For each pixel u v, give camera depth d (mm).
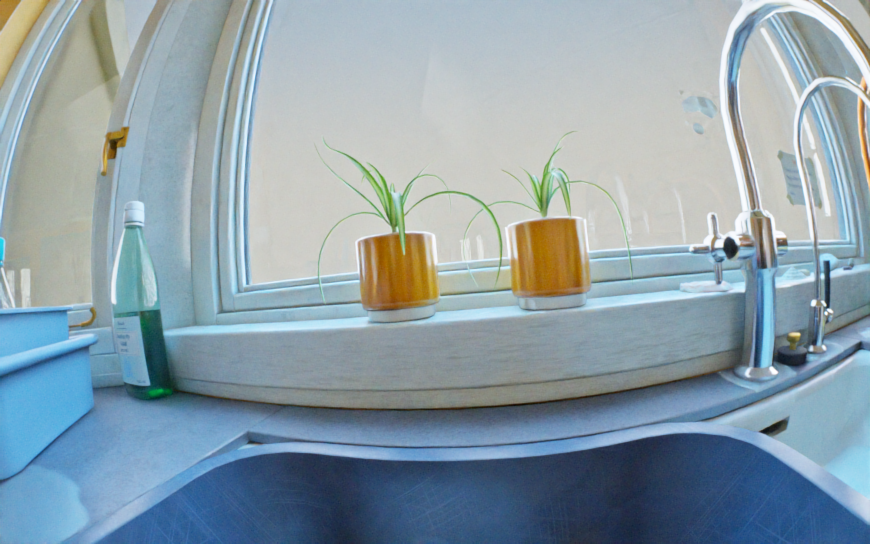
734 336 233
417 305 288
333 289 392
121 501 97
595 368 257
